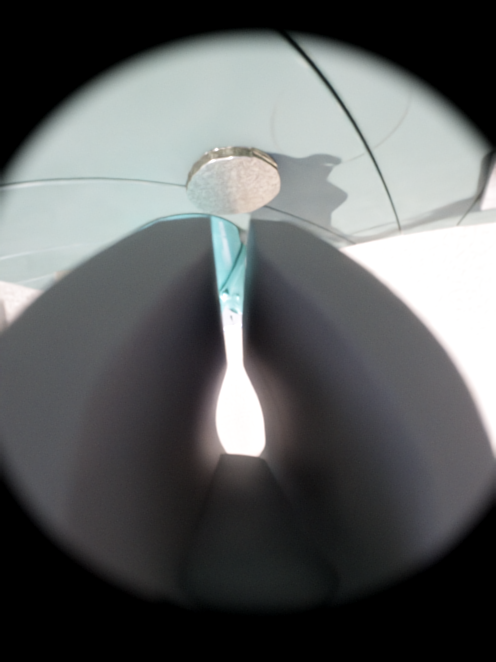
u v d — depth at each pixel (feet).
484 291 0.675
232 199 0.419
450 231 0.757
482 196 0.284
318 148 0.269
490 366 0.697
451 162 0.215
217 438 0.216
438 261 0.890
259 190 0.391
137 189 0.307
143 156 0.219
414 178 0.326
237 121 0.193
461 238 0.712
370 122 0.180
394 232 0.894
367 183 0.395
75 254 0.493
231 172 0.302
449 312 0.911
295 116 0.188
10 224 0.182
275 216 0.640
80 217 0.312
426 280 1.000
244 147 0.254
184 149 0.234
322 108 0.167
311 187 0.435
